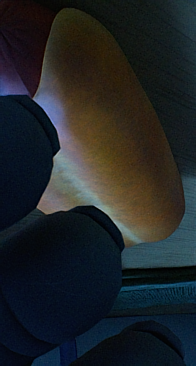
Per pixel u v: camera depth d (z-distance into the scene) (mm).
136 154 132
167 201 173
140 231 186
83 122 109
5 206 58
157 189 158
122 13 124
